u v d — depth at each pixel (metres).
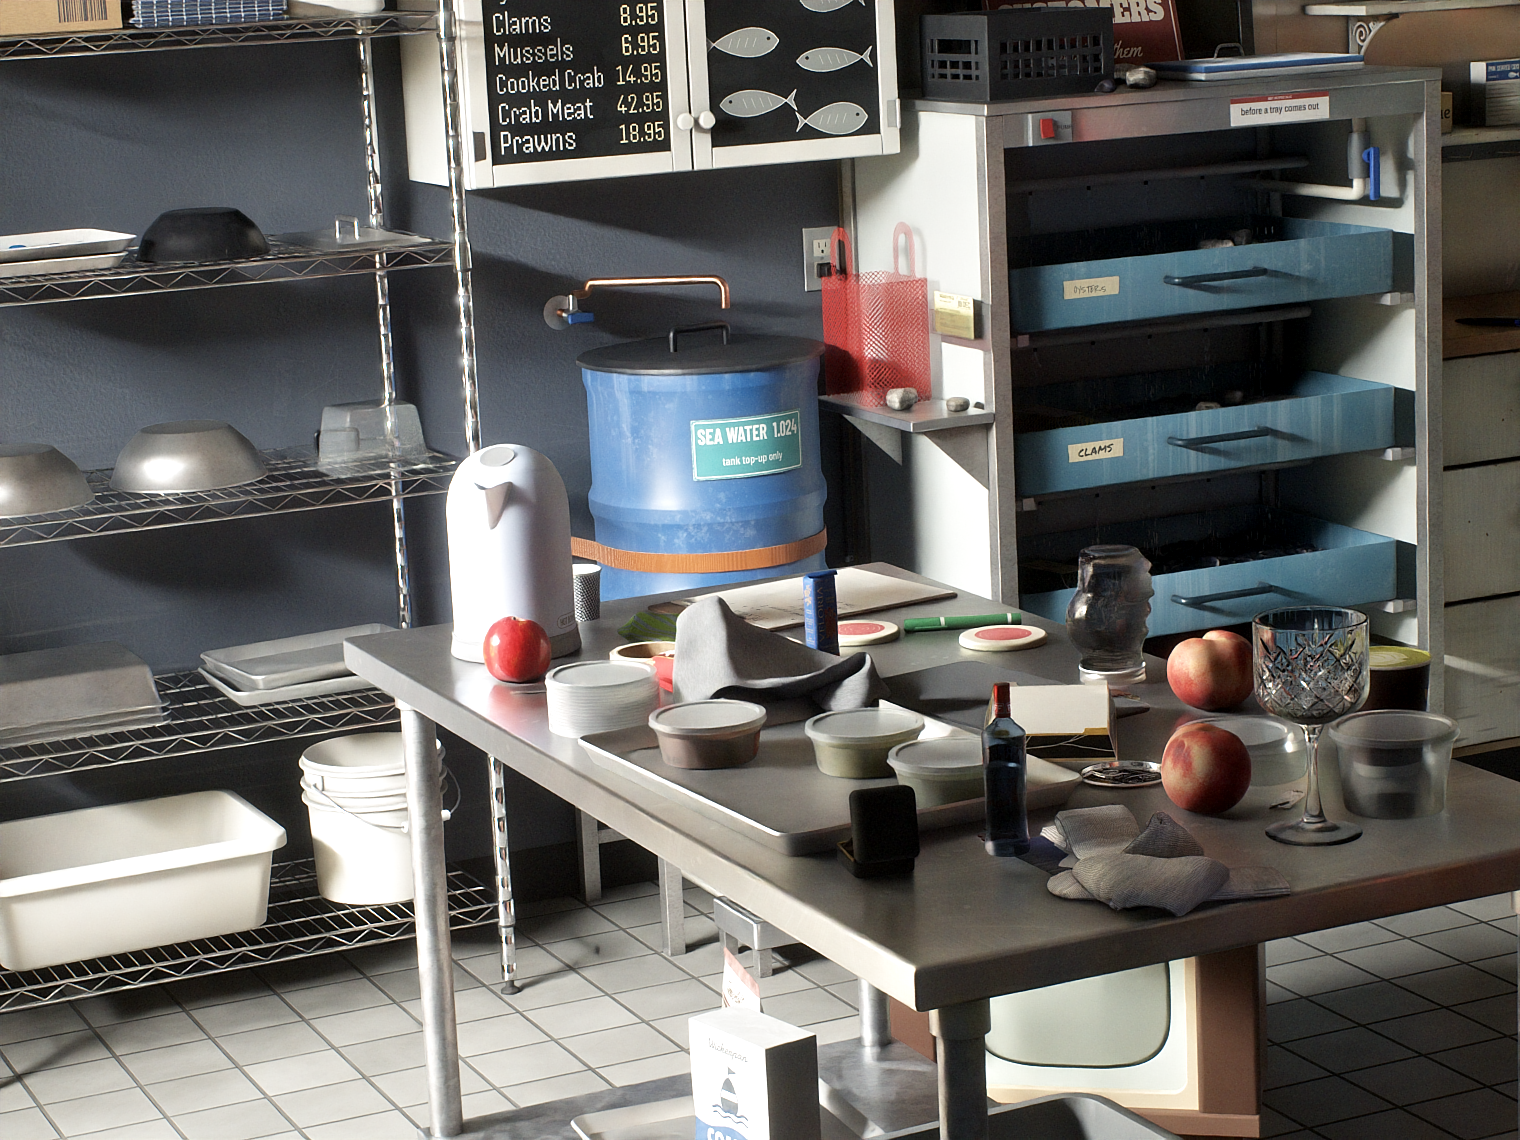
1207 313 6.242
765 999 5.273
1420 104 5.731
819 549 5.572
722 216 5.799
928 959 2.662
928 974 2.647
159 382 5.417
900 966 2.667
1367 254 5.781
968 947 2.687
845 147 5.528
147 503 5.441
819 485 5.558
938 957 2.666
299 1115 4.861
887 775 3.204
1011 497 5.509
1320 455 5.809
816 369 5.530
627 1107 4.058
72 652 5.231
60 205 5.301
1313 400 5.782
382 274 5.499
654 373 5.382
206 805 5.479
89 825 5.396
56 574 5.396
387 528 5.627
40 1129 4.858
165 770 5.529
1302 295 5.737
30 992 5.490
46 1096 4.995
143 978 5.536
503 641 3.672
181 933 5.179
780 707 3.440
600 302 5.727
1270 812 3.034
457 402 5.644
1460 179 6.457
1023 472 5.559
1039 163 6.035
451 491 3.802
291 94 5.433
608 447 5.493
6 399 5.315
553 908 5.812
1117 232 6.084
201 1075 5.053
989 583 5.581
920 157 5.611
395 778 5.301
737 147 5.444
